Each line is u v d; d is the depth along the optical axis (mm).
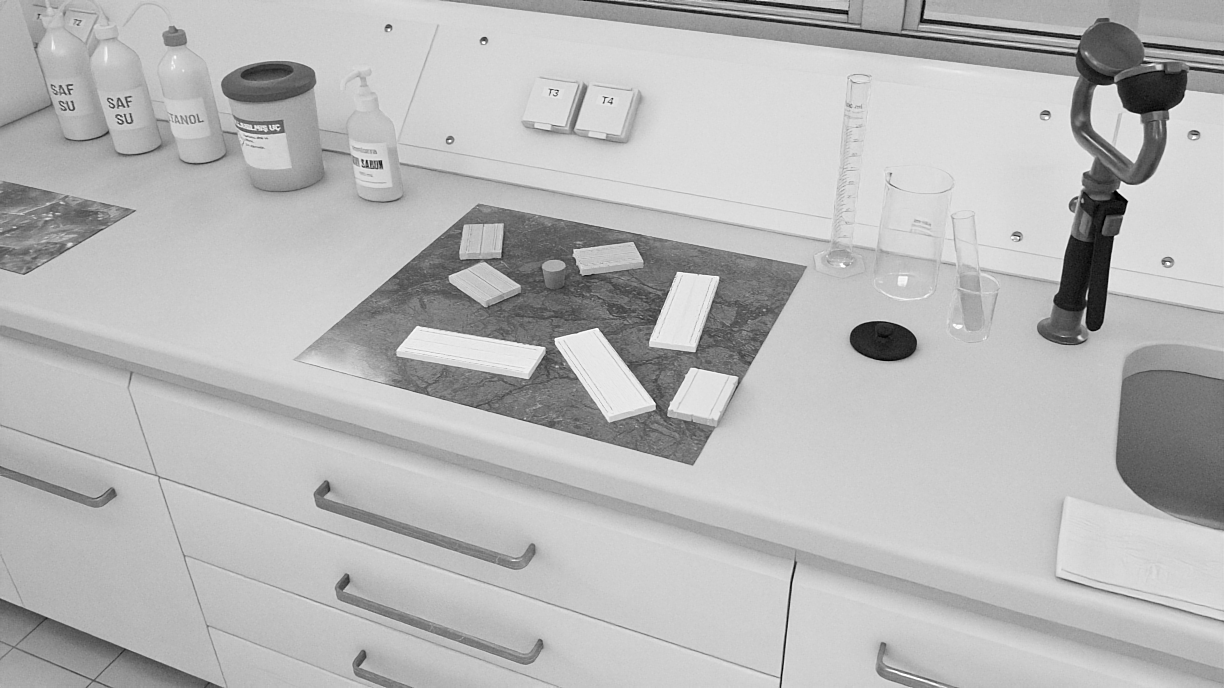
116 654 2036
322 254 1476
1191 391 1300
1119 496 1051
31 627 2094
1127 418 1329
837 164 1506
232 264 1457
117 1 1981
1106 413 1160
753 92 1571
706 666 1251
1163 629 928
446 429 1166
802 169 1518
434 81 1735
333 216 1570
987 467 1090
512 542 1275
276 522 1454
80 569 1755
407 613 1391
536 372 1237
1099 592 949
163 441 1462
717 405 1164
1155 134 1068
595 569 1241
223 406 1377
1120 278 1361
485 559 1259
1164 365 1290
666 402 1186
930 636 1087
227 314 1352
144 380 1421
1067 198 1404
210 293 1394
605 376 1214
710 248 1473
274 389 1248
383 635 1494
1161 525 999
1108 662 1023
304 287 1404
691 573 1180
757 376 1225
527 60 1695
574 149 1630
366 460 1306
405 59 1763
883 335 1260
